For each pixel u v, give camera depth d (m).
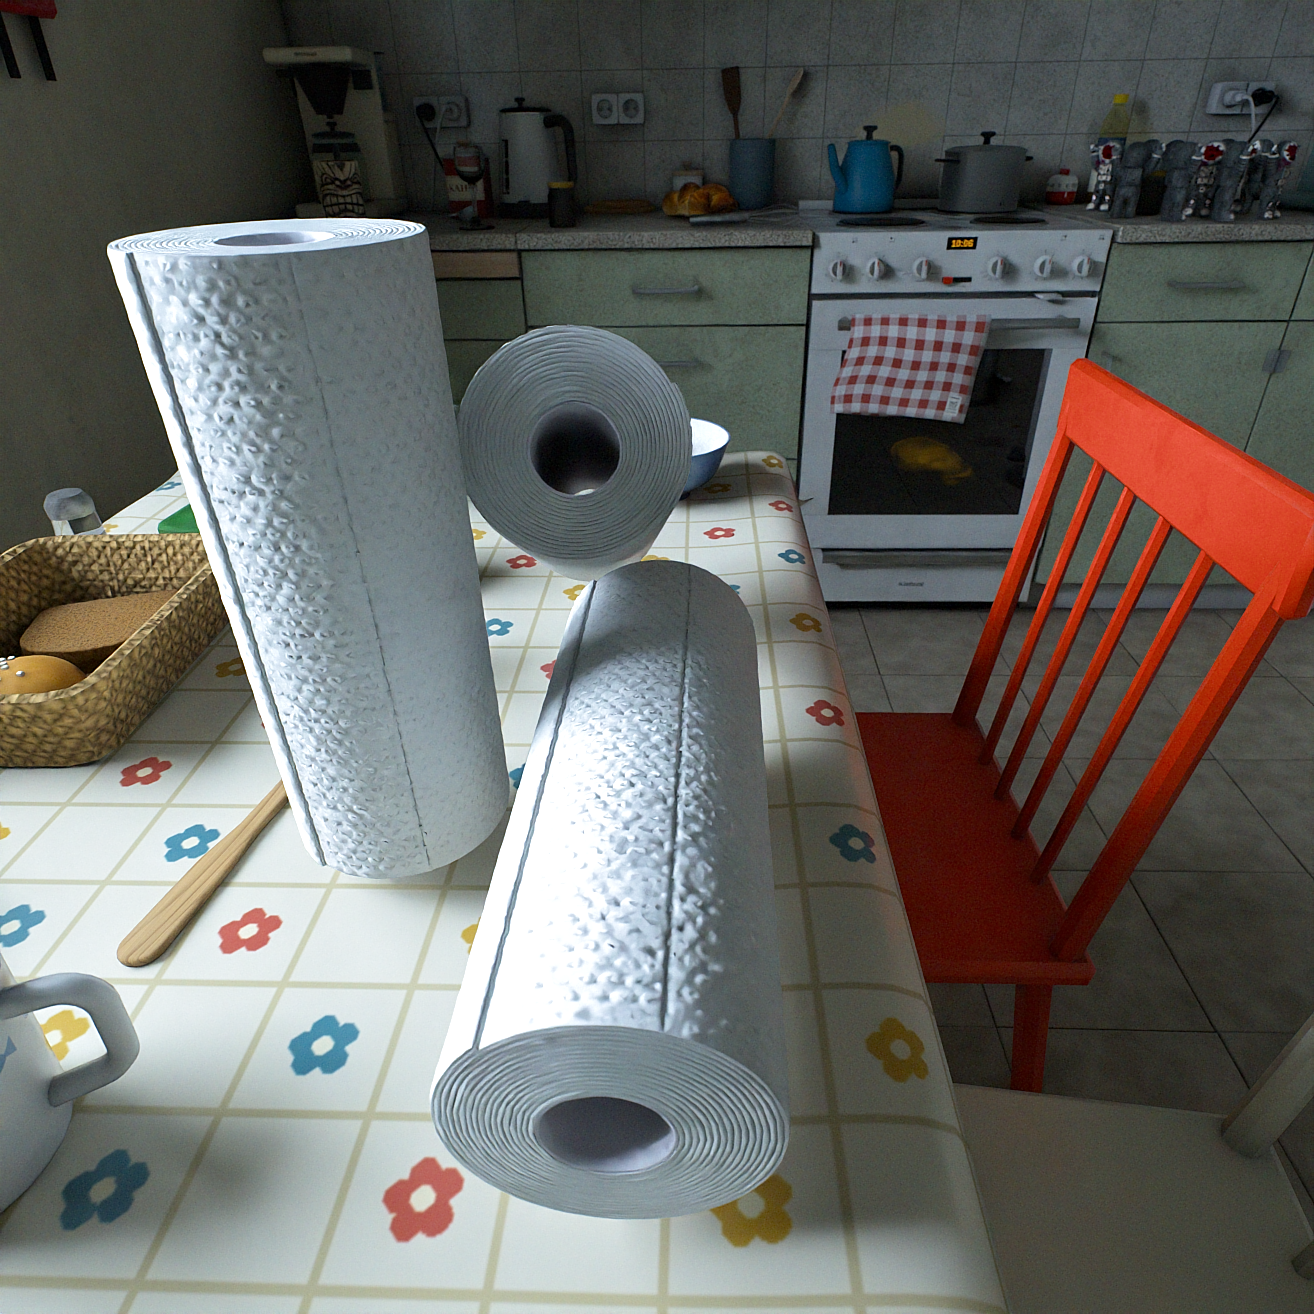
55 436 1.338
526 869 0.292
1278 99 1.975
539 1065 0.241
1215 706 0.597
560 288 1.802
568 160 1.953
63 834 0.482
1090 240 1.721
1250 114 2.101
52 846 0.474
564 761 0.336
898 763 0.981
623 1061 0.239
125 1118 0.342
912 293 1.818
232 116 1.840
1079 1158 0.604
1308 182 1.951
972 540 2.057
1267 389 1.862
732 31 2.049
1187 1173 0.594
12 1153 0.308
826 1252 0.294
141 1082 0.355
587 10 2.037
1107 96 2.092
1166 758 0.633
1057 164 2.169
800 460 2.014
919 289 1.779
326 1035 0.372
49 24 1.322
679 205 1.889
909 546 2.070
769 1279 0.289
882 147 1.974
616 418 0.395
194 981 0.397
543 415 0.392
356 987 0.393
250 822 0.481
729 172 2.136
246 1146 0.332
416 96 2.138
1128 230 1.694
